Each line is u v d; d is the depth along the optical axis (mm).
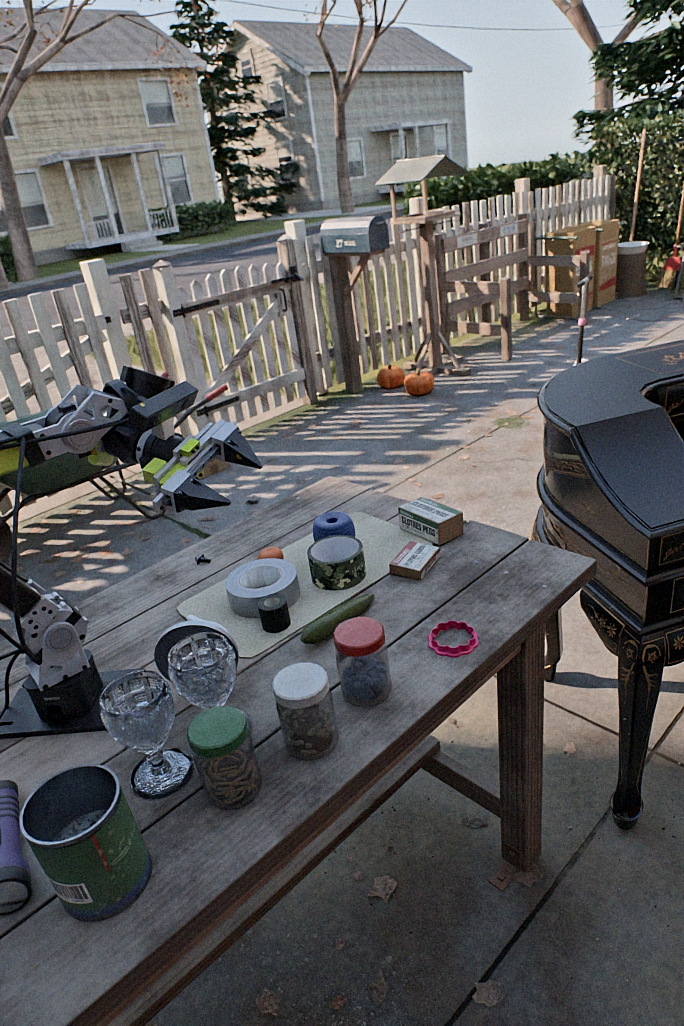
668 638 1348
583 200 6831
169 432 968
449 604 1189
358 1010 1341
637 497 1323
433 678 1026
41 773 945
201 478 3906
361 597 1194
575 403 1535
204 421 4290
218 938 1302
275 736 958
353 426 4386
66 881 704
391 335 5376
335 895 1570
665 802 1679
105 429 935
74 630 992
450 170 4680
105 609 1307
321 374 5025
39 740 1005
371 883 1586
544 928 1442
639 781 1577
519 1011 1303
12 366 3447
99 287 3719
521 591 1197
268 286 4370
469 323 5429
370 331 5181
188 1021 1357
